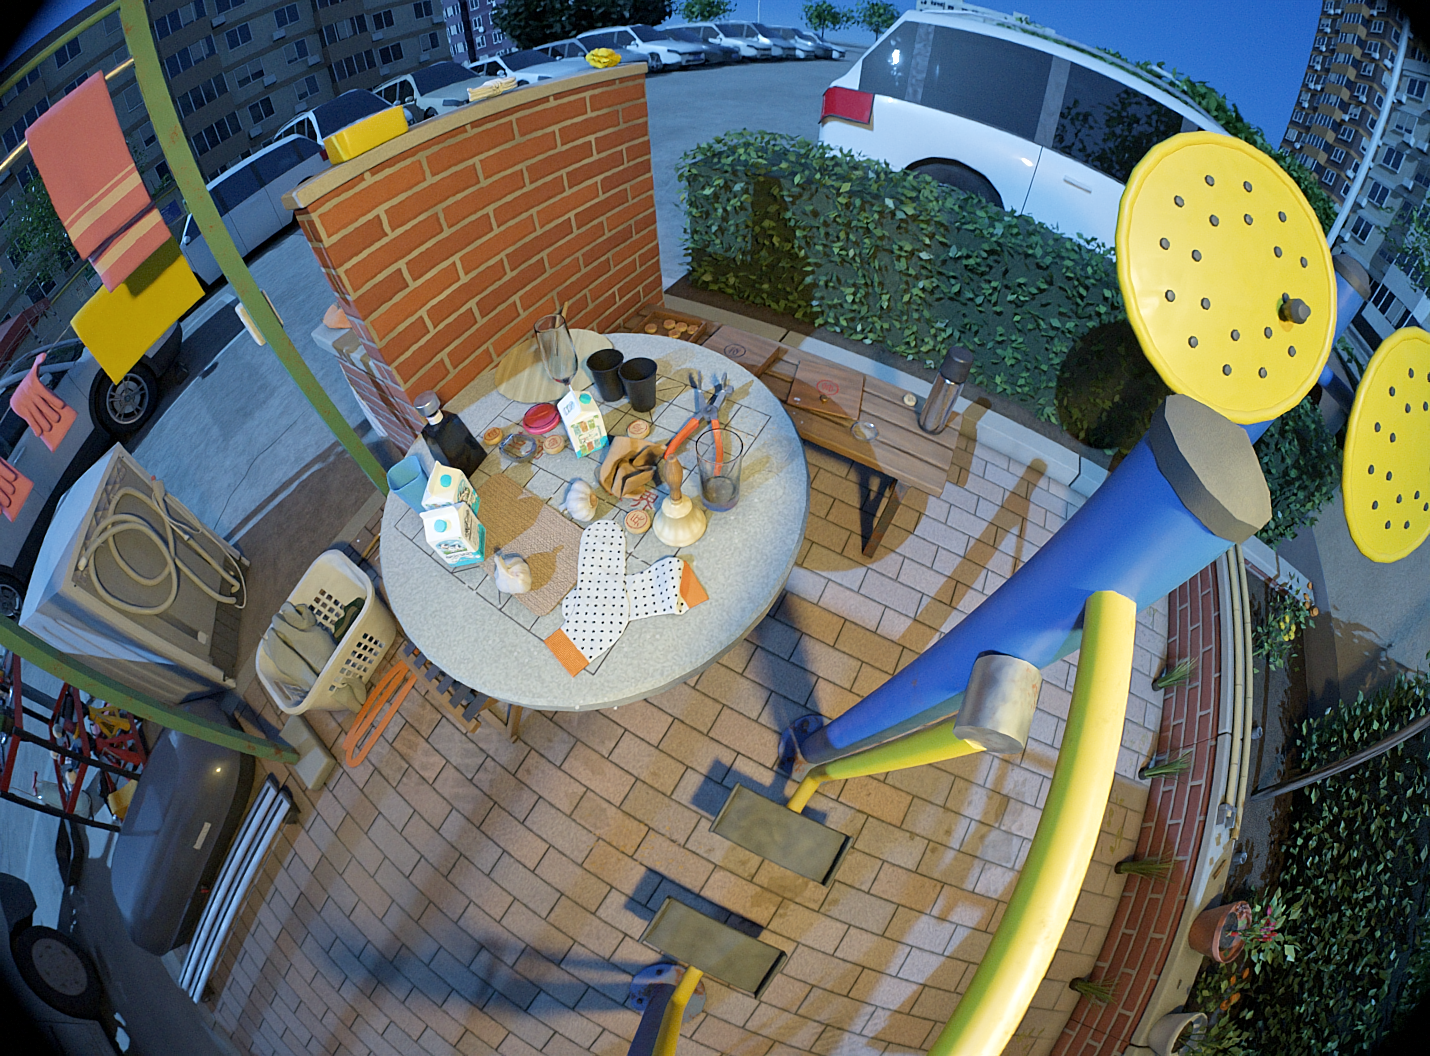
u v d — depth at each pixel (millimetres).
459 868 976
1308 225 251
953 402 1119
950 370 1044
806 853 880
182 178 313
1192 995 407
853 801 1110
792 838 900
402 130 565
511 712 1148
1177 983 417
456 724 1208
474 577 684
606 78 870
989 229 1357
